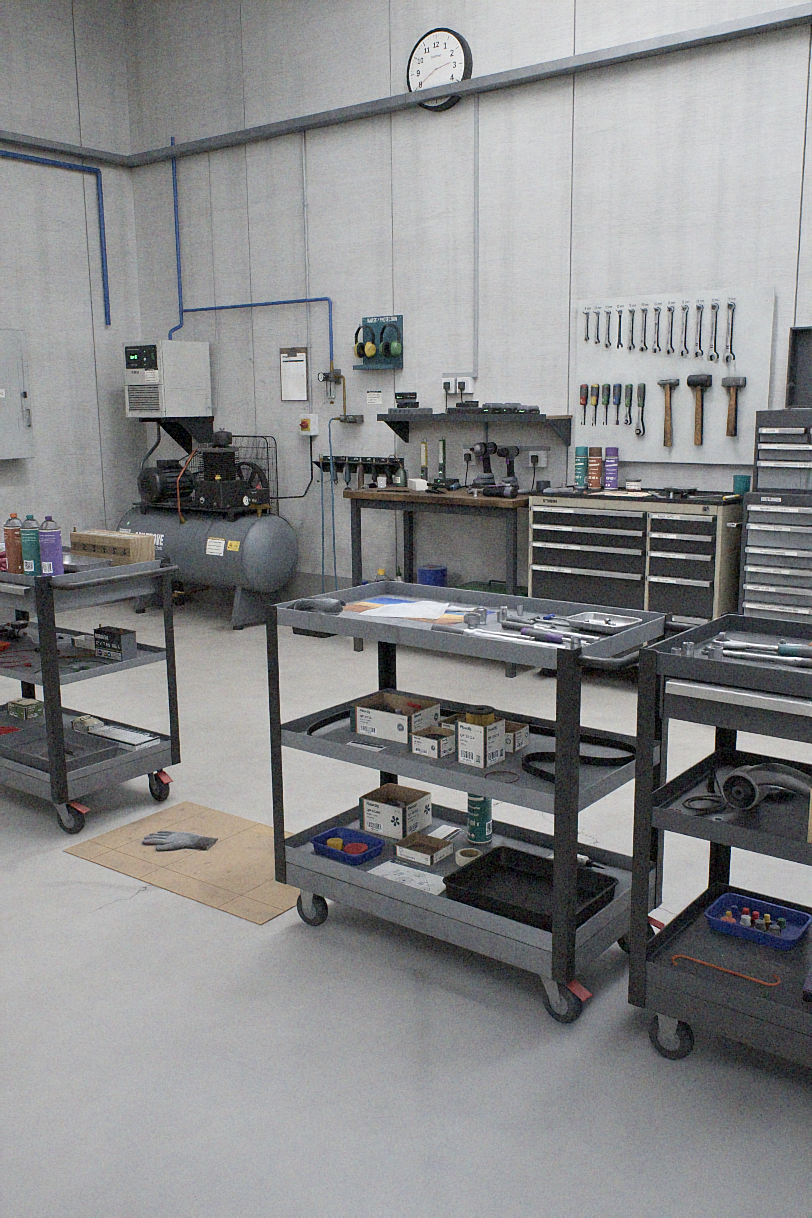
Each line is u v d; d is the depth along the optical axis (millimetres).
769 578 4649
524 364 5775
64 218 7029
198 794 3923
